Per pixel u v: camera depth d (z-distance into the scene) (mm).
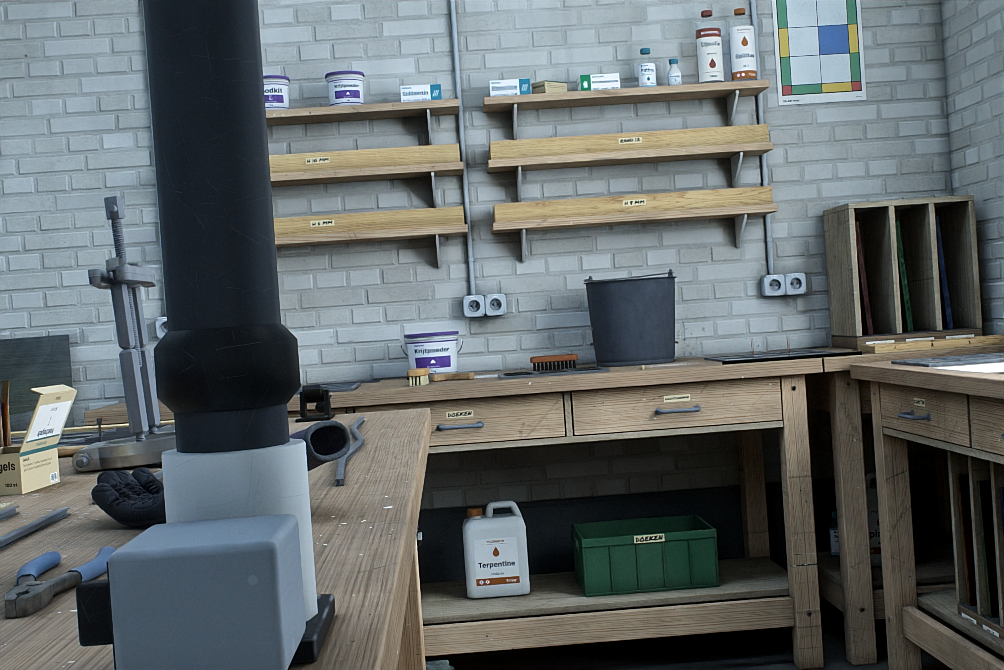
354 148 4227
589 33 4256
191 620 527
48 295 4183
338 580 794
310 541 645
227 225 619
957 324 4182
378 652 613
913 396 3204
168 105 620
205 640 528
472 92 4243
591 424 3592
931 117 4318
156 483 1160
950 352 3596
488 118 4245
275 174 4044
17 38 4167
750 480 4171
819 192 4304
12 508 1216
